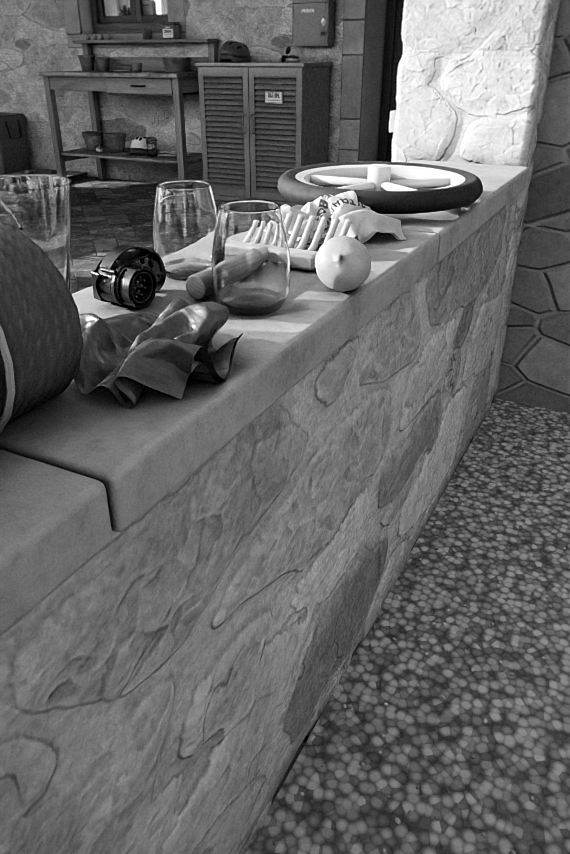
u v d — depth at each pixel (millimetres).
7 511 445
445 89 1808
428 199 1166
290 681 985
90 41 5606
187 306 654
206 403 583
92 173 6372
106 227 4537
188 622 674
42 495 461
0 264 494
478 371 1849
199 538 657
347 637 1220
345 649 1227
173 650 663
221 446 616
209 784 798
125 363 562
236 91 4899
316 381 843
